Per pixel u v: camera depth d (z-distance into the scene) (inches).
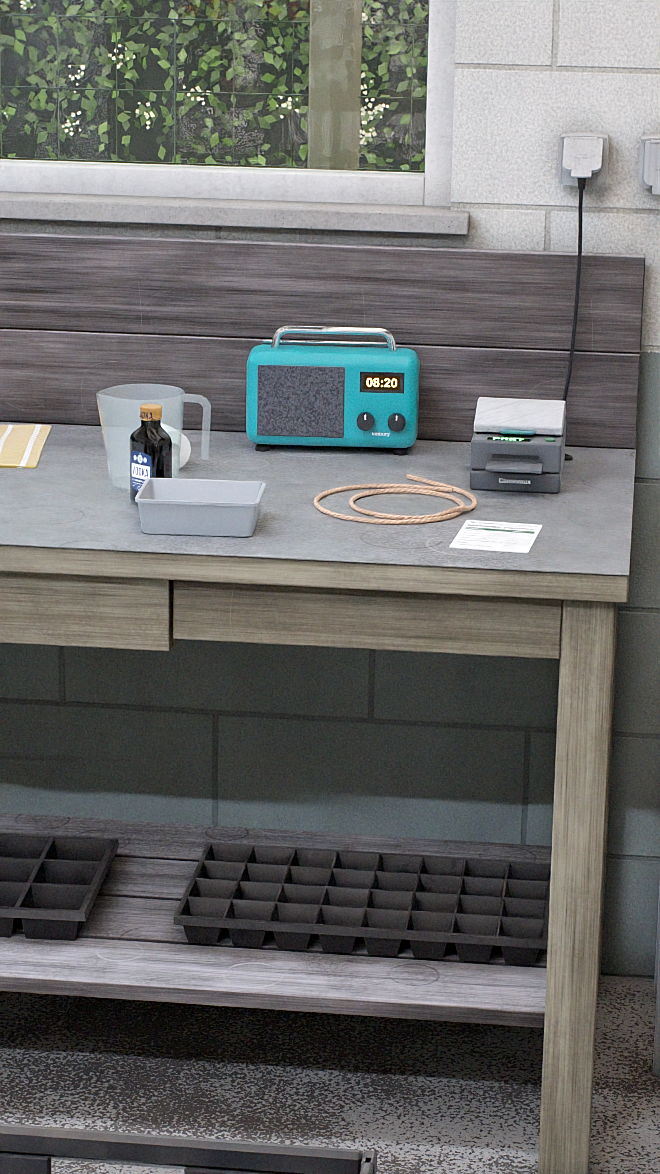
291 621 139.72
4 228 165.36
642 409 163.54
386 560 137.26
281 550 138.78
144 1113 154.41
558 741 139.72
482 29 158.55
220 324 163.60
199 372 164.58
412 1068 160.54
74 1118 153.67
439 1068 160.60
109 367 165.19
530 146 160.06
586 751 139.67
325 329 159.01
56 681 173.06
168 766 173.70
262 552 138.34
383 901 156.95
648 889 171.95
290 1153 76.49
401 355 158.31
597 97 158.80
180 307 163.62
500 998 147.47
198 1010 167.83
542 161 160.21
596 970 142.95
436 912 153.90
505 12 158.12
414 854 162.46
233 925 152.33
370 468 156.60
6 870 160.58
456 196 161.41
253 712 171.98
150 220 162.70
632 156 159.48
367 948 152.42
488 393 162.72
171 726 172.93
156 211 162.51
